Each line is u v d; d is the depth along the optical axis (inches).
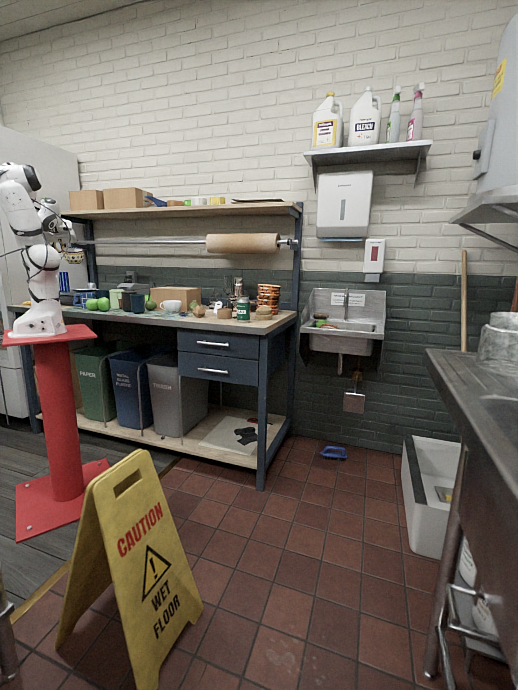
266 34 74.26
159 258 95.51
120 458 79.59
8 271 81.08
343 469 77.25
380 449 85.25
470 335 73.24
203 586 48.39
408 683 37.64
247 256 86.51
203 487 69.88
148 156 90.20
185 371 69.00
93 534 37.77
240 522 60.61
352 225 71.58
